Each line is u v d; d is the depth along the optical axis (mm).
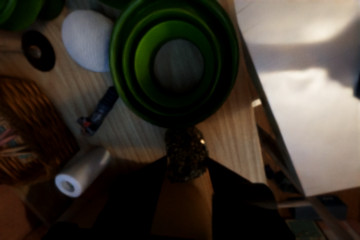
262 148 679
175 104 157
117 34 114
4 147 228
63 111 238
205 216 208
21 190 260
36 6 134
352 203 1155
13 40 205
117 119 224
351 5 198
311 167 300
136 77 145
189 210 185
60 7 172
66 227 68
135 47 129
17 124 178
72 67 204
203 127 201
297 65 236
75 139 258
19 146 211
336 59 224
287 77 245
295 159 300
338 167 289
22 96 197
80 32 125
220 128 197
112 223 69
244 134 194
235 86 172
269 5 214
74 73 207
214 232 136
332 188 309
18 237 261
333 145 274
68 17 128
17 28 145
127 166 259
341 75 230
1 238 242
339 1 199
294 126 275
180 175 122
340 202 1093
